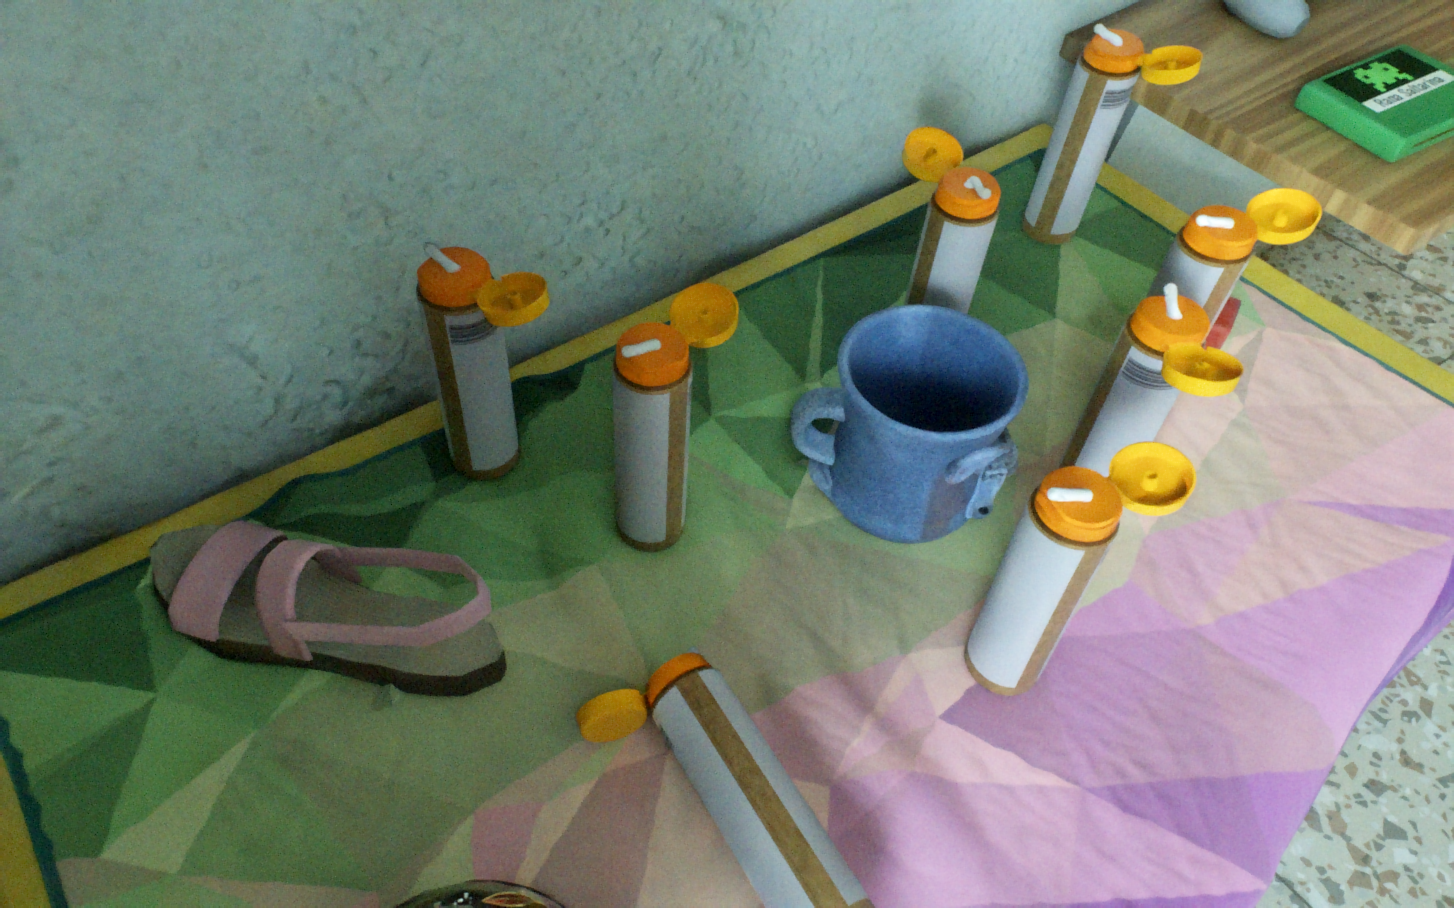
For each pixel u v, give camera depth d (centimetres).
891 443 56.9
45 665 55.5
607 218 71.3
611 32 62.3
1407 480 68.6
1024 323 75.8
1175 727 56.9
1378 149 80.9
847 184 85.2
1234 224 60.2
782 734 55.0
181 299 56.9
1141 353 55.5
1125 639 60.0
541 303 52.8
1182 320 55.1
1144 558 63.5
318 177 57.0
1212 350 54.3
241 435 64.7
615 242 73.1
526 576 60.0
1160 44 89.9
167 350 58.3
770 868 47.6
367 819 51.3
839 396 60.6
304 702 54.8
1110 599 61.6
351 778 52.5
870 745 53.9
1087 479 48.1
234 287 58.2
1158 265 80.5
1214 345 72.2
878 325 61.0
